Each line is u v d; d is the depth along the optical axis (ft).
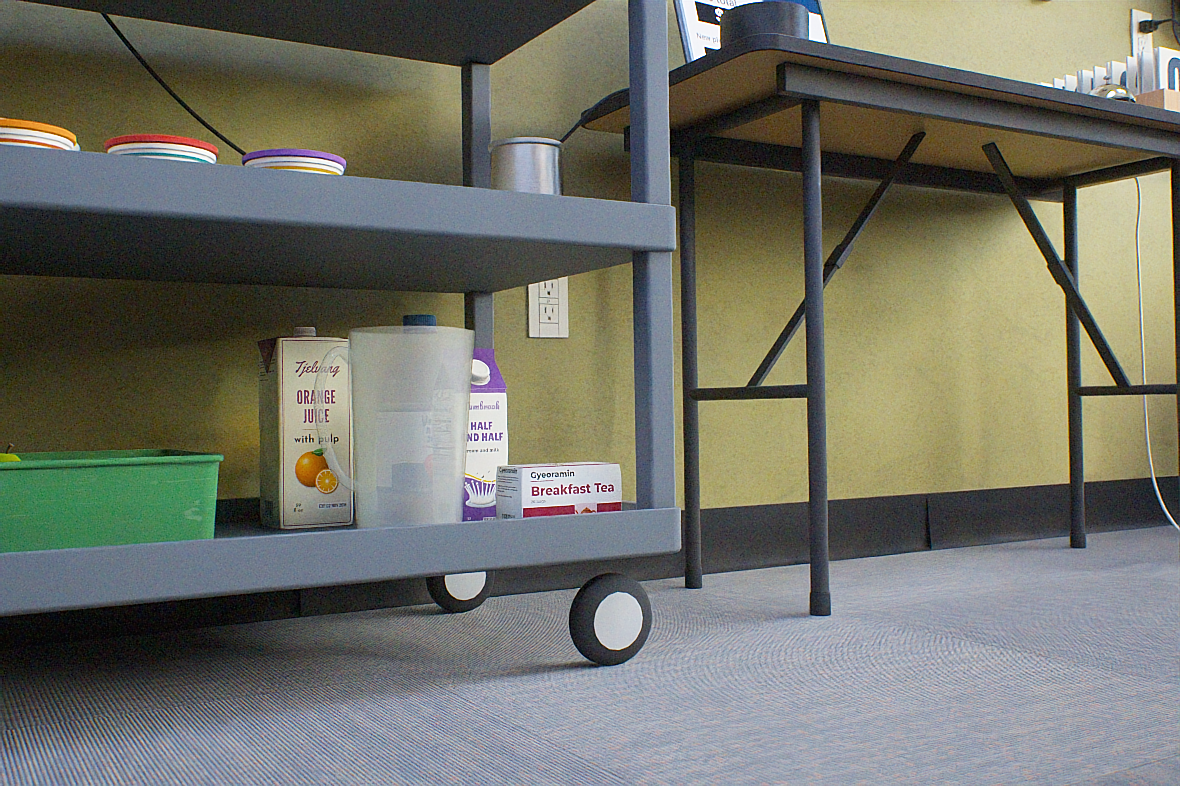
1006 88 5.350
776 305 6.687
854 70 4.979
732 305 6.525
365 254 4.067
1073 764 2.908
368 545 3.509
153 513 3.561
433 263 4.341
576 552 3.877
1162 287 8.565
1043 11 7.960
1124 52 8.407
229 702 3.669
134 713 3.551
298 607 5.212
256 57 5.194
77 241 3.664
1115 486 8.208
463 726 3.347
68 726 3.413
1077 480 7.217
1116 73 6.732
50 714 3.555
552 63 5.972
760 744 3.123
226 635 4.788
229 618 5.051
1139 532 8.038
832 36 6.963
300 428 4.551
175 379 4.981
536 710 3.513
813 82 4.901
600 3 6.130
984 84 5.275
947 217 7.426
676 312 6.328
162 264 4.250
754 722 3.342
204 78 5.076
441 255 4.123
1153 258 8.519
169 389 4.967
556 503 4.092
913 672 3.936
